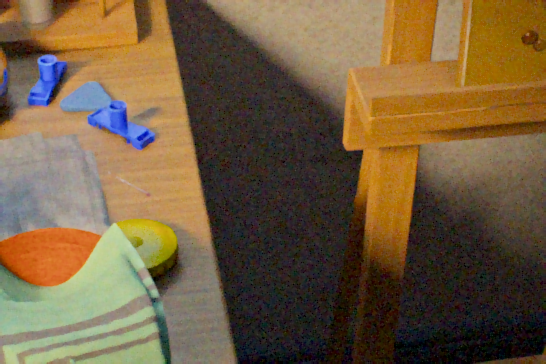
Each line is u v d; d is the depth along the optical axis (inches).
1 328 27.52
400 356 64.81
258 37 50.06
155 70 40.60
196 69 50.57
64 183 35.17
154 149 36.93
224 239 57.45
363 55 51.67
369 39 51.16
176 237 32.82
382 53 38.40
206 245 33.32
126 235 32.85
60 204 34.35
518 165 57.73
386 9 37.29
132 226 33.21
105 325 27.59
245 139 53.59
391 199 41.91
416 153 40.68
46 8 41.17
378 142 38.31
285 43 50.51
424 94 34.34
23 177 35.33
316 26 50.22
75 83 39.86
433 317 64.10
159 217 34.27
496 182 58.22
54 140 37.13
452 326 64.52
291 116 53.19
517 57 34.94
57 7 42.77
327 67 51.75
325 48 51.06
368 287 44.72
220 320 30.94
